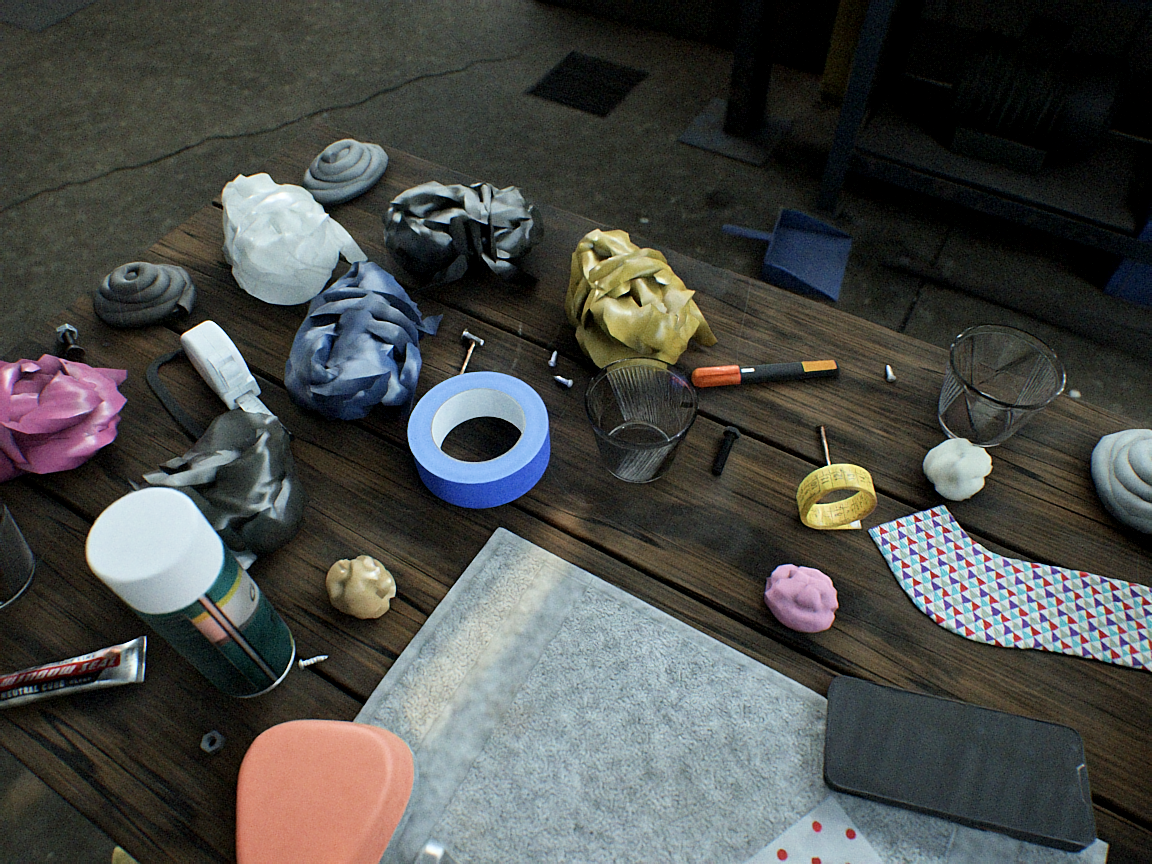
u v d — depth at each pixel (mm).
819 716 555
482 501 657
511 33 2749
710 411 724
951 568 623
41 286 2016
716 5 2568
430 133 2391
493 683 573
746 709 559
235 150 2358
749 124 2353
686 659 581
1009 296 1897
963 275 1985
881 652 587
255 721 563
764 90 2312
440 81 2568
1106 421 710
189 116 2474
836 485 601
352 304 710
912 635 594
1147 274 1851
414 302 769
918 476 679
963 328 1876
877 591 616
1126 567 624
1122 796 524
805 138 2346
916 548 635
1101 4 2033
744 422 716
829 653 587
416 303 764
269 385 751
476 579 623
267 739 496
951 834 508
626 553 640
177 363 770
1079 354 1821
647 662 581
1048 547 636
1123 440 667
